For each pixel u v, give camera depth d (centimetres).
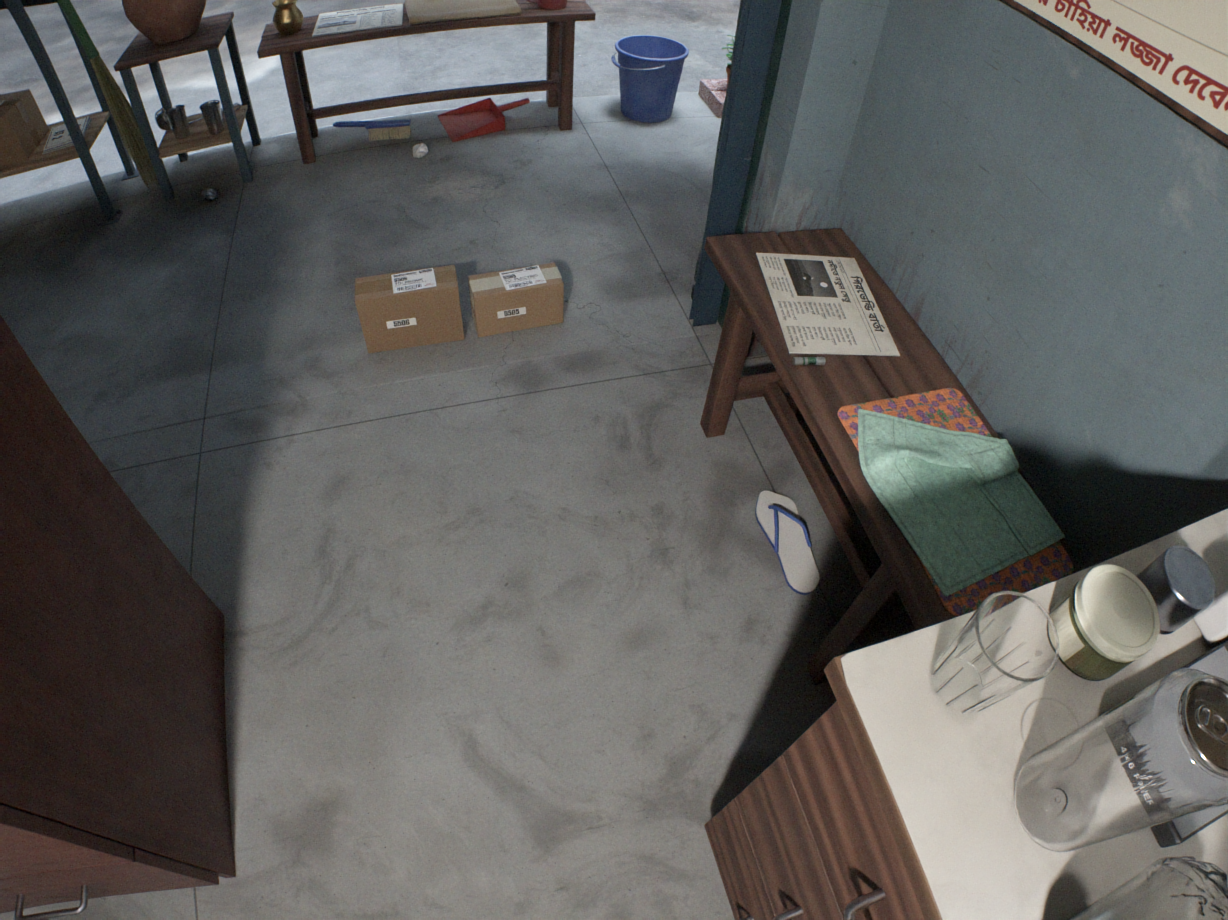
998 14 83.4
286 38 191.3
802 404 107.0
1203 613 47.8
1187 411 70.8
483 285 165.8
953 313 112.7
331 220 202.7
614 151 234.2
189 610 108.7
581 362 170.0
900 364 112.4
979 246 102.6
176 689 96.4
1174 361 71.5
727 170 144.2
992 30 85.6
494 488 146.5
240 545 134.5
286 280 184.7
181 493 140.9
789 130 125.8
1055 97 78.9
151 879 80.5
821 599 134.8
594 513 144.2
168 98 207.2
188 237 197.1
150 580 95.9
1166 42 60.1
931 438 102.2
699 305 174.6
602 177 222.8
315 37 190.8
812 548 141.8
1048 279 90.0
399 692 119.2
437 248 195.2
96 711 71.8
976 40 89.4
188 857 83.9
